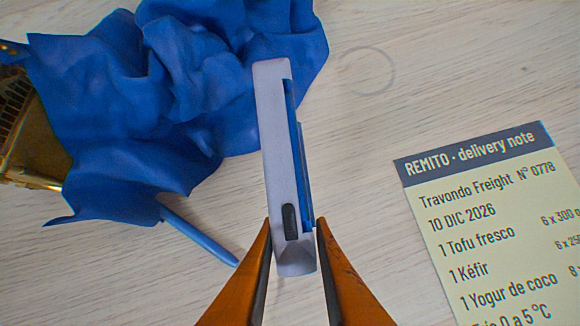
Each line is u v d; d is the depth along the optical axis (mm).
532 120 272
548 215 244
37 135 195
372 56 300
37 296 241
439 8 316
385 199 254
